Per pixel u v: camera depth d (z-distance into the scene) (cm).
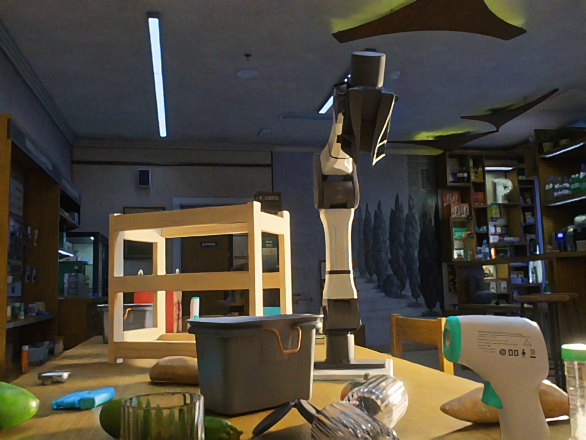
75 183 708.3
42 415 86.2
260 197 387.6
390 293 780.3
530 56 490.5
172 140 732.1
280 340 87.2
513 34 424.4
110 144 720.8
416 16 391.4
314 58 481.5
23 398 76.6
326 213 119.8
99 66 485.4
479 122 689.7
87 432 75.0
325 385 105.2
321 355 150.7
